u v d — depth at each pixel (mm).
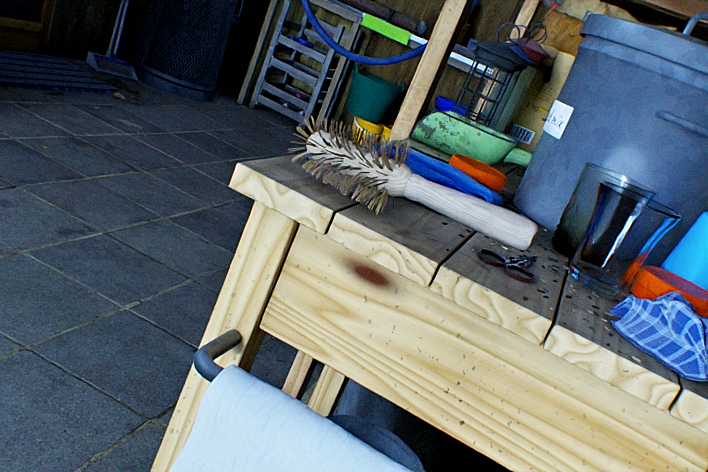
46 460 1467
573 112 908
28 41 4322
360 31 5545
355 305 658
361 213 646
